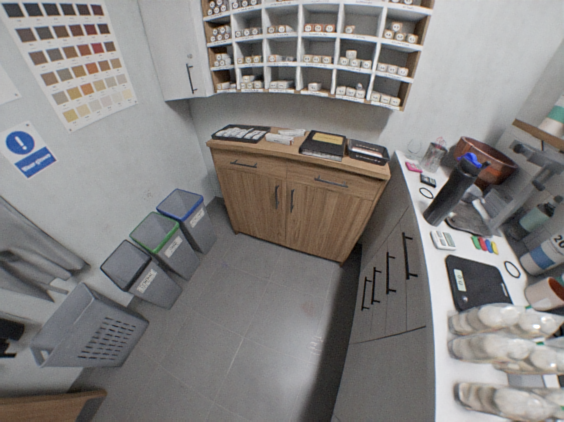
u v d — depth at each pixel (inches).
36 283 17.15
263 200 44.31
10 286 11.91
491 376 7.14
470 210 20.10
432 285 13.64
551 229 12.01
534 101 14.60
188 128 48.29
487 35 13.95
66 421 14.28
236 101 40.29
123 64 23.90
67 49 14.46
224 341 37.93
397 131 32.06
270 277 51.55
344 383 25.35
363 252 48.61
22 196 14.87
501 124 20.78
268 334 39.77
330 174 32.40
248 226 55.48
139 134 33.85
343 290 48.04
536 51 11.38
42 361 14.17
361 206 34.73
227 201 50.23
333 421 21.08
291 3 18.17
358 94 25.39
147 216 41.46
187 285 48.40
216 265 53.92
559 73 10.05
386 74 21.31
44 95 14.32
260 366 34.02
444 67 20.28
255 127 39.71
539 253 11.49
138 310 40.89
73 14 12.73
